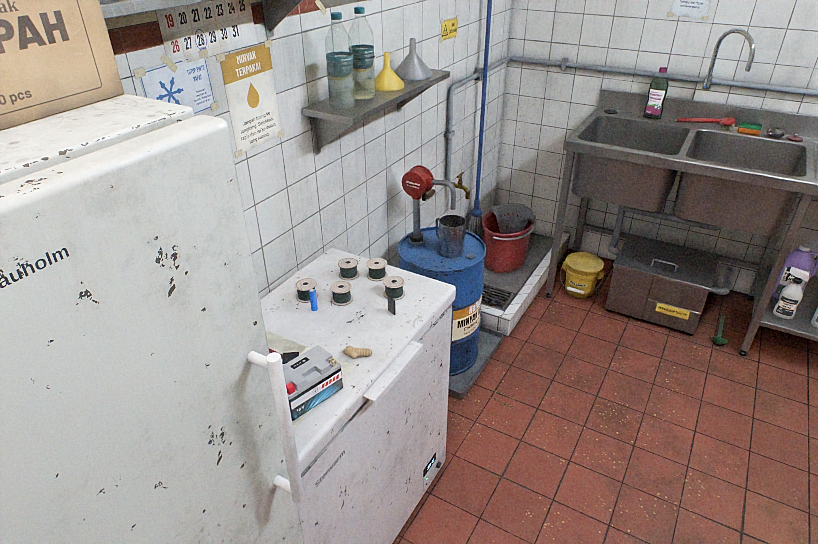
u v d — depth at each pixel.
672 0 2.672
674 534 1.949
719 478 2.137
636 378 2.590
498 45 3.041
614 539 1.935
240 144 1.625
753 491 2.089
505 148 3.465
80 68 0.734
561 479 2.139
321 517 1.373
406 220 2.658
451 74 2.655
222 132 0.718
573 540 1.933
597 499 2.066
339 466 1.383
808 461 2.199
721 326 2.890
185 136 0.674
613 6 2.808
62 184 0.562
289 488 1.026
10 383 0.568
